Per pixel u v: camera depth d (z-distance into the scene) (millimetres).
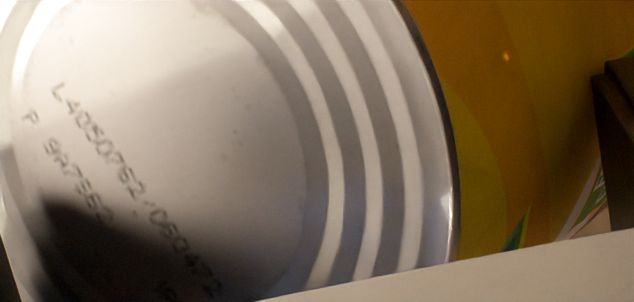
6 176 192
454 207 158
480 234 166
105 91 179
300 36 163
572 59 182
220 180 174
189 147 175
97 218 186
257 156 170
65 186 187
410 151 160
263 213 172
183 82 173
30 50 183
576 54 183
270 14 164
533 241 185
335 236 168
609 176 187
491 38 167
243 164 172
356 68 160
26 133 188
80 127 183
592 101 187
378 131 161
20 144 189
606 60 190
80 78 181
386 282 120
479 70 164
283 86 166
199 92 172
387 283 120
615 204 187
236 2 166
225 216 175
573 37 183
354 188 165
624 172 176
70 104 183
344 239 168
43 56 183
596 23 188
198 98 172
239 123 170
